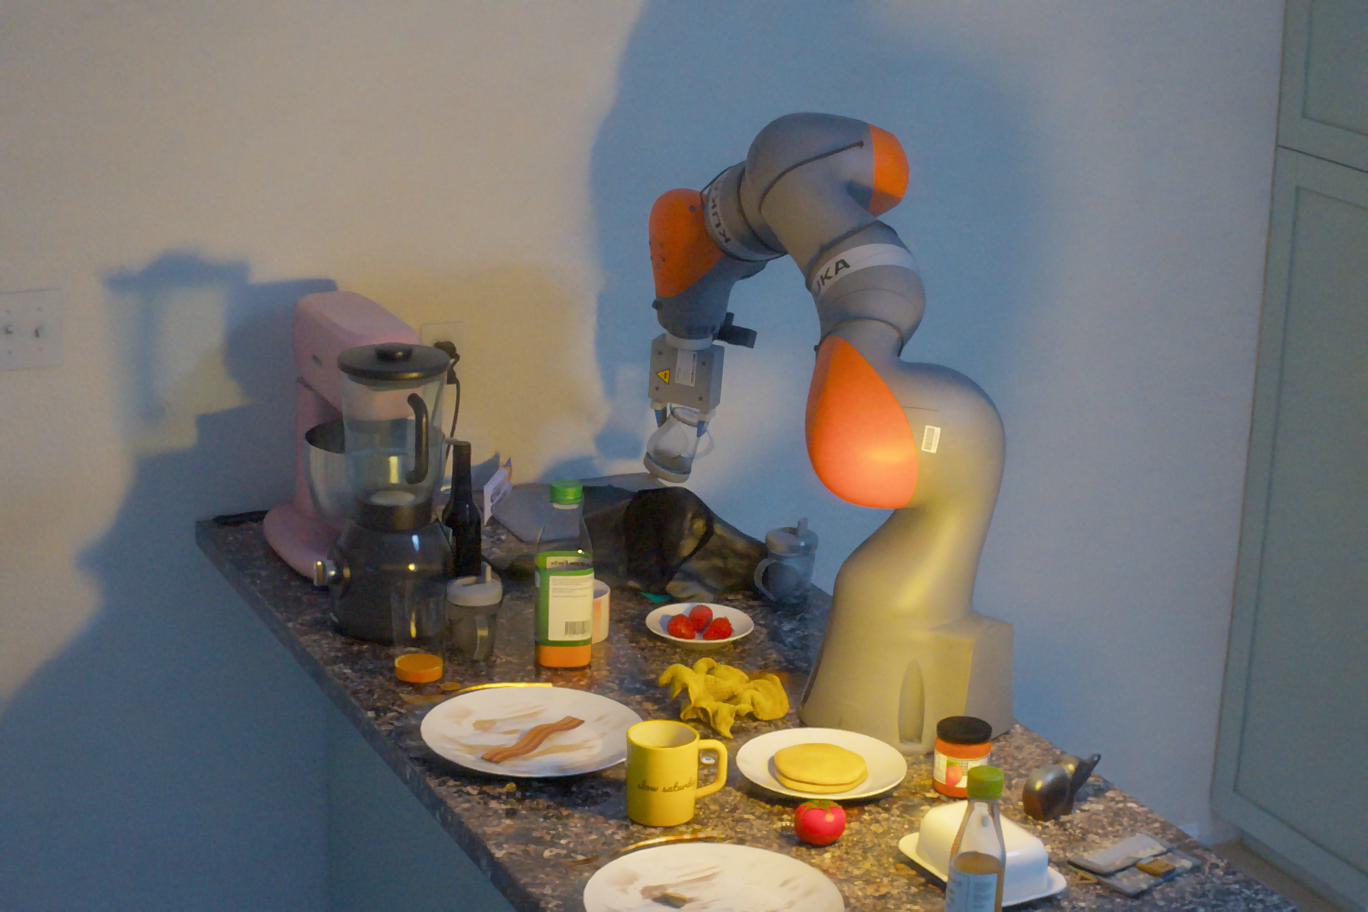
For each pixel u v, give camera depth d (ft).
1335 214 14.348
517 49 12.519
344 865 13.033
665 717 10.276
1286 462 14.994
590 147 12.842
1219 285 14.866
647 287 13.205
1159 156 14.416
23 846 12.511
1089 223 14.325
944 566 9.957
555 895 8.722
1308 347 14.700
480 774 9.671
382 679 10.545
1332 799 14.852
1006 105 13.864
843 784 9.586
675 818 9.272
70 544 12.198
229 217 12.105
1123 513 15.010
